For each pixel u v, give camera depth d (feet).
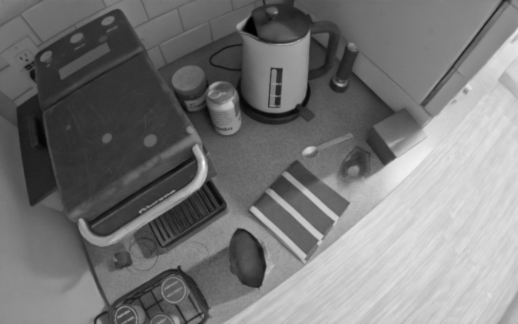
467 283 3.895
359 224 4.497
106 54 0.952
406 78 1.650
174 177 0.871
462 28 1.112
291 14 1.419
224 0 2.026
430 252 4.206
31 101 1.124
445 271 4.031
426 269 4.075
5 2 1.030
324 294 3.985
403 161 1.800
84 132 0.796
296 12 1.437
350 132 1.908
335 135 1.897
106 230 0.851
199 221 1.469
